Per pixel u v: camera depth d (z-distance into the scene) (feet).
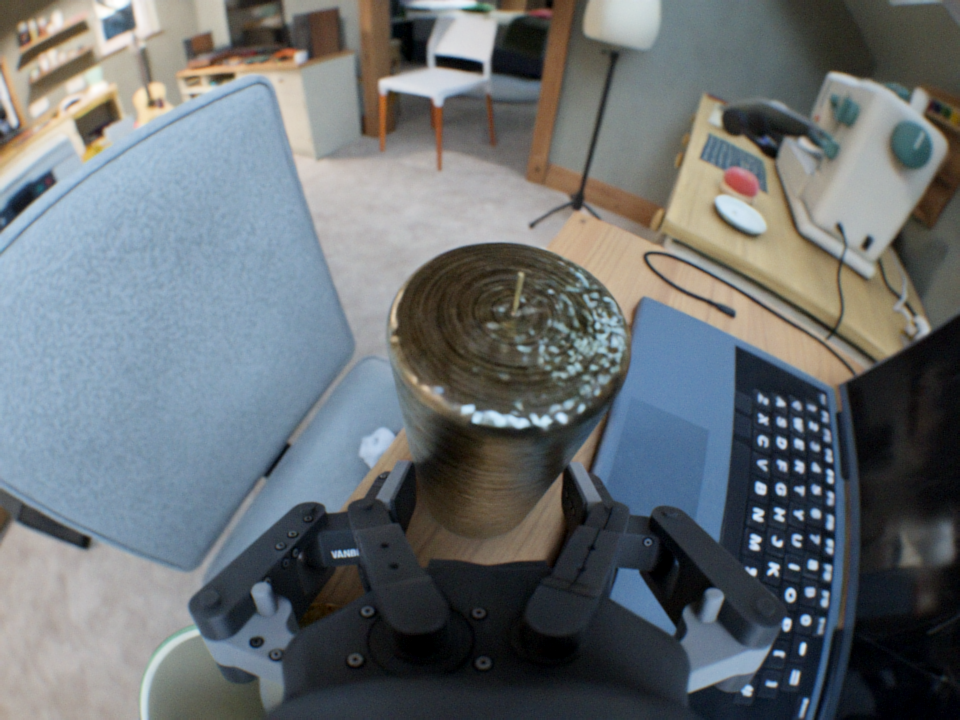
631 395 0.796
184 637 0.247
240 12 4.983
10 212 1.546
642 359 0.858
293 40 6.116
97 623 1.787
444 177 6.145
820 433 0.754
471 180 6.128
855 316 1.167
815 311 1.213
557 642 0.183
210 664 0.307
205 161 0.803
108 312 0.686
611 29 2.939
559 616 0.197
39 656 1.263
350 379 1.923
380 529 0.307
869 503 0.561
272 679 0.188
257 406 1.322
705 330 0.936
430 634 0.187
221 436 1.188
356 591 0.573
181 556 1.095
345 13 5.223
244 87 0.829
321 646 0.190
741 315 1.067
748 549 0.585
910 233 1.637
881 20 1.320
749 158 2.130
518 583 0.266
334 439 1.682
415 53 12.567
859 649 0.368
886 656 0.299
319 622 0.213
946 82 0.903
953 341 0.464
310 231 1.339
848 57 2.247
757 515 0.626
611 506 0.364
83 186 0.526
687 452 0.718
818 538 0.584
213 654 0.189
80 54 4.029
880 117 0.850
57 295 0.534
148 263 0.765
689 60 3.593
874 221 1.161
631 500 0.654
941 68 0.868
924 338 0.565
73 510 0.645
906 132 0.756
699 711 0.406
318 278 1.453
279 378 1.395
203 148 0.783
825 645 0.438
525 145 7.276
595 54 4.194
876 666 0.304
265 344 1.288
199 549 1.188
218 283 1.027
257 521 1.413
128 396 0.800
